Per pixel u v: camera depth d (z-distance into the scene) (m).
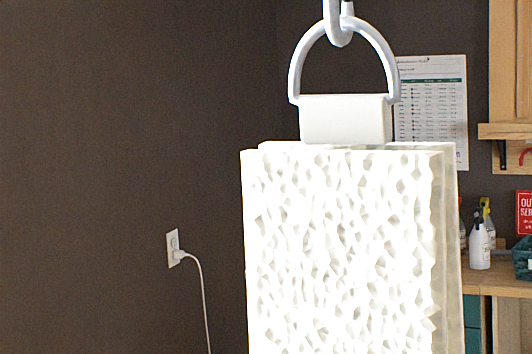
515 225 3.835
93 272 2.936
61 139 2.784
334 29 0.409
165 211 3.303
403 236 0.410
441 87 3.843
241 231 3.818
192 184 3.464
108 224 3.002
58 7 2.760
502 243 3.854
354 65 3.969
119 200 3.053
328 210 0.422
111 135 3.007
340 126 0.423
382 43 0.411
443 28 3.799
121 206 3.064
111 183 3.012
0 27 2.543
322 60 4.019
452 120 3.849
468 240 3.906
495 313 3.495
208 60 3.552
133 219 3.127
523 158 3.756
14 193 2.606
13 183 2.601
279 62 4.096
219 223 3.653
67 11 2.797
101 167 2.963
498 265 3.687
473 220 3.897
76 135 2.847
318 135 0.427
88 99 2.896
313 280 0.429
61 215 2.790
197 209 3.500
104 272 2.988
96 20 2.925
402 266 0.412
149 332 3.226
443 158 0.405
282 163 0.427
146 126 3.185
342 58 3.984
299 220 0.428
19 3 2.609
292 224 0.429
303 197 0.426
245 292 3.860
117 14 3.024
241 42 3.787
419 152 0.405
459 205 3.838
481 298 3.506
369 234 0.416
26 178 2.649
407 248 0.410
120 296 3.069
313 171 0.422
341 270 0.423
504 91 3.626
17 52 2.606
